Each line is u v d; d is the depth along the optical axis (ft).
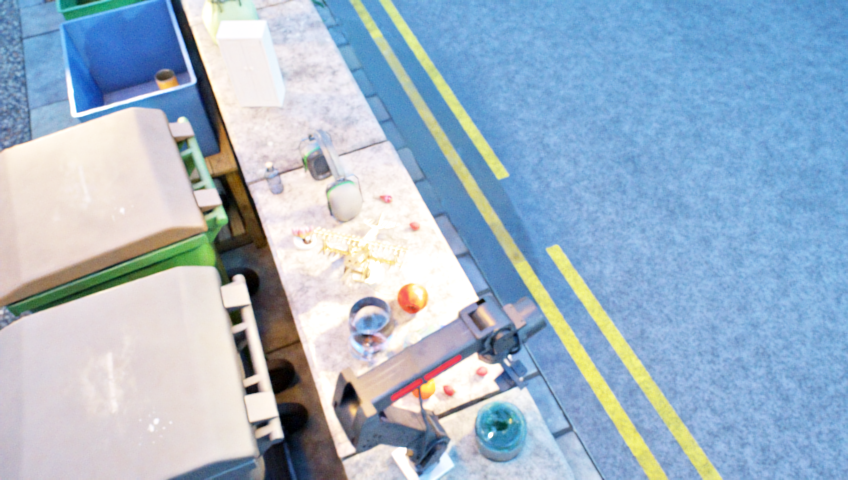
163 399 4.426
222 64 7.052
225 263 9.300
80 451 4.248
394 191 5.871
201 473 4.211
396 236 5.554
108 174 5.712
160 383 4.497
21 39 12.718
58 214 5.471
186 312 4.828
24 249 5.271
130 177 5.676
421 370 3.223
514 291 8.830
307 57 7.076
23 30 12.873
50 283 5.201
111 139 5.973
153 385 4.492
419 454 3.984
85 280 5.348
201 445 4.220
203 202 5.658
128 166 5.756
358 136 6.314
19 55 12.416
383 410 3.459
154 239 5.348
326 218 5.708
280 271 5.412
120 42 8.551
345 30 12.512
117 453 4.224
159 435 4.278
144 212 5.429
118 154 5.852
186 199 5.614
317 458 7.580
